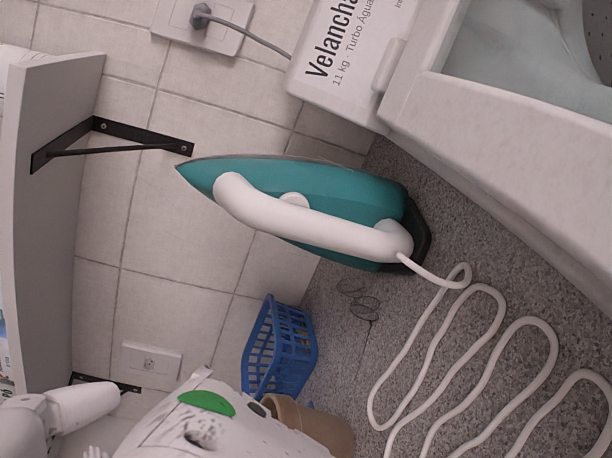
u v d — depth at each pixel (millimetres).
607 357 173
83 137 458
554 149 154
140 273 596
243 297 654
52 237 429
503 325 258
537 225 158
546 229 152
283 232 311
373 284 456
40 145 323
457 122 232
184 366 707
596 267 123
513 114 184
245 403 88
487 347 266
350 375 447
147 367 684
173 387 731
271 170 377
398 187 421
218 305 653
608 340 176
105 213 538
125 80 459
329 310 554
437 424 281
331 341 521
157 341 667
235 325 680
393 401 354
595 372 175
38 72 268
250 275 636
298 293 672
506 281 267
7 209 293
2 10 376
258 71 490
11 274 322
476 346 271
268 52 480
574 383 188
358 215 396
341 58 389
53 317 491
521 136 176
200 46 448
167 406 67
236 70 484
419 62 297
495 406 240
